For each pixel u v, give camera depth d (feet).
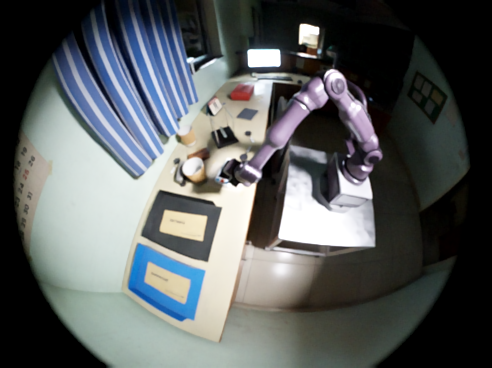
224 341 1.089
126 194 1.730
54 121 0.380
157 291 1.383
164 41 1.089
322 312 2.252
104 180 1.297
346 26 6.675
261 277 3.453
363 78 4.161
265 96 3.789
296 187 2.156
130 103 1.027
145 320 0.950
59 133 0.498
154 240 1.819
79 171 0.880
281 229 1.840
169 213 2.043
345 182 1.489
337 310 2.159
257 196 4.844
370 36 5.810
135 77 1.118
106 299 0.829
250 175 1.106
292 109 0.841
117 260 1.423
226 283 1.496
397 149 5.433
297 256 3.669
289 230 1.820
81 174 0.915
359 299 2.385
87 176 1.011
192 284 1.478
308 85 0.757
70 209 0.742
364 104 1.266
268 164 3.639
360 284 2.692
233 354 0.795
